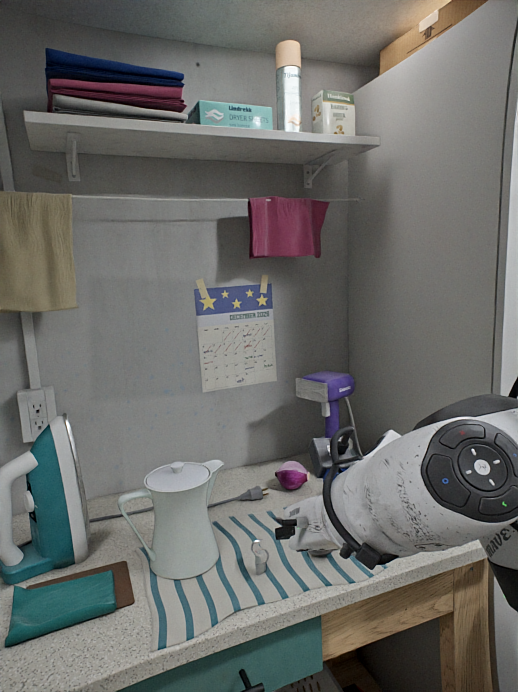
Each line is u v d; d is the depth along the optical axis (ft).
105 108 2.838
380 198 3.823
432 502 1.006
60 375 3.537
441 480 1.003
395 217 3.681
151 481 2.745
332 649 2.705
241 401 4.128
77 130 2.850
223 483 3.879
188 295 3.814
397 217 3.660
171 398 3.883
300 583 2.623
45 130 2.828
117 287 3.599
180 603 2.512
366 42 3.761
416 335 3.595
